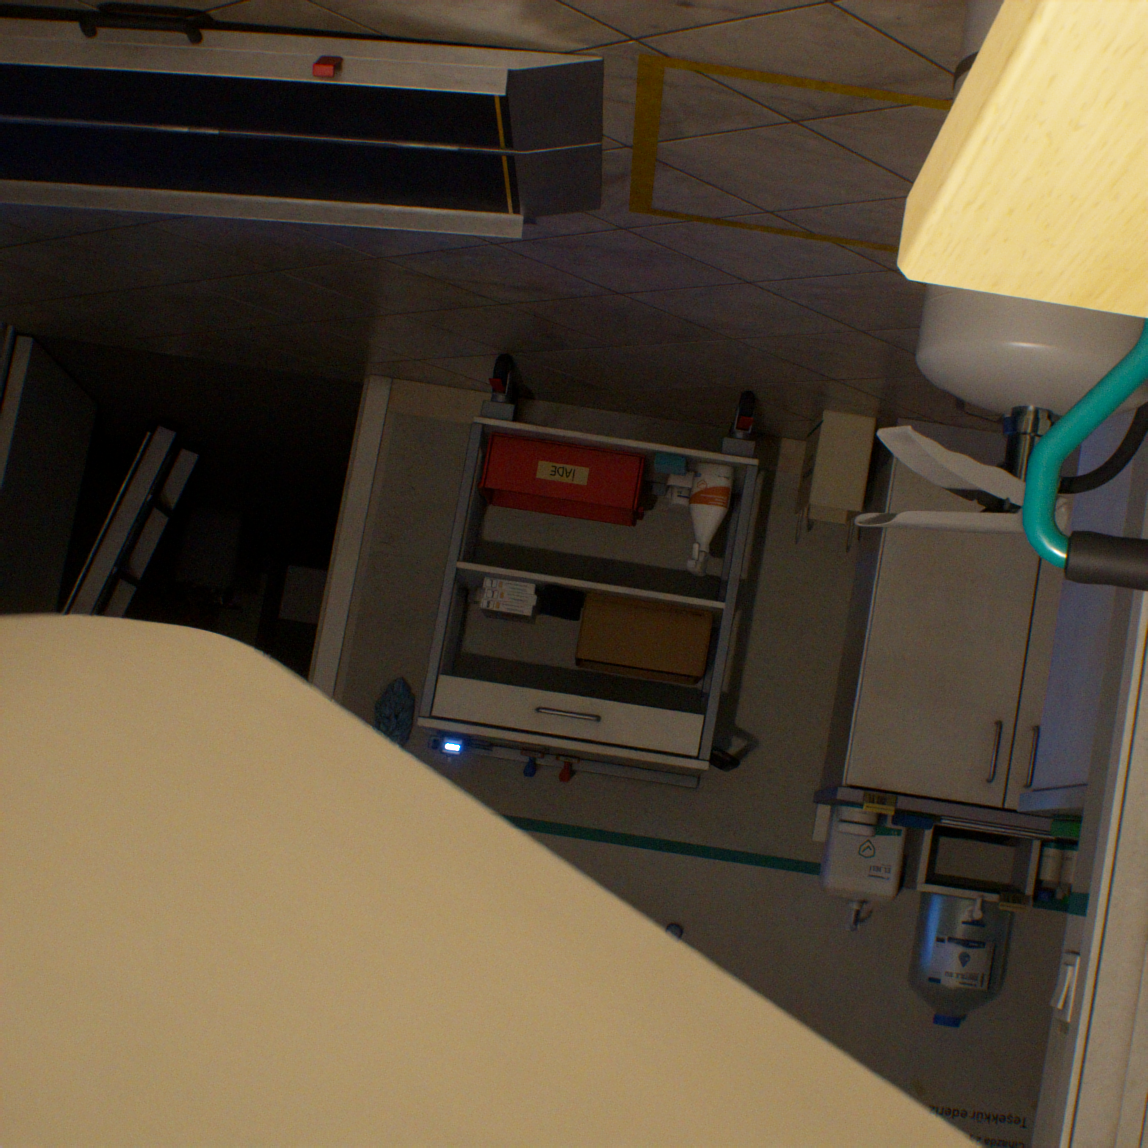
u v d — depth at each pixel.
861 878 4.983
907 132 3.004
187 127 3.243
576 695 4.729
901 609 4.742
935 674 4.725
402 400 5.304
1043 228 0.593
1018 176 0.554
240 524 8.384
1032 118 0.511
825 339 4.257
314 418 6.052
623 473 4.866
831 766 4.993
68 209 4.142
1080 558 1.435
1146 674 2.640
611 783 5.192
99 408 6.444
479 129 3.152
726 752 4.759
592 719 4.687
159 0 2.929
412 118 3.125
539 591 4.978
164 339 5.264
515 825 5.179
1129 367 1.455
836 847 4.992
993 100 0.510
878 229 3.480
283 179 3.475
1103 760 2.775
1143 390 1.805
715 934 5.150
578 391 5.135
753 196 3.411
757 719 5.212
